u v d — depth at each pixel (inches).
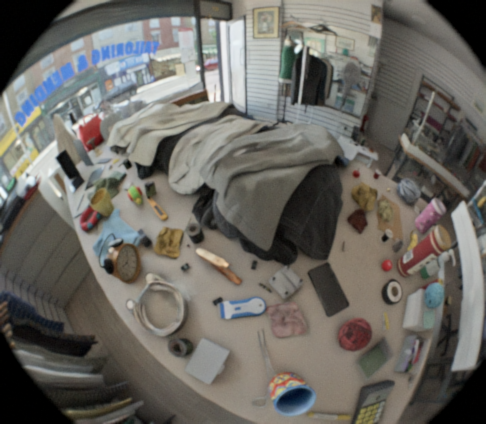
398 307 13.56
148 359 30.89
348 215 22.66
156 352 11.75
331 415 6.55
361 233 20.59
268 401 9.03
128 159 29.92
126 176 29.26
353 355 11.24
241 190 14.25
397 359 9.25
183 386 27.13
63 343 12.94
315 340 13.02
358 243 19.75
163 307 15.08
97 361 19.50
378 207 23.47
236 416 21.78
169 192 25.75
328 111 95.48
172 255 18.79
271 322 14.56
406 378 6.83
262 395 9.54
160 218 22.52
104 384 19.27
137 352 31.57
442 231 10.53
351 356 11.22
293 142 20.06
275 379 9.61
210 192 23.51
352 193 24.57
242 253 19.42
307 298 15.95
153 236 20.65
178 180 23.40
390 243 19.36
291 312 14.72
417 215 22.44
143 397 21.42
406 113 77.67
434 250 10.80
